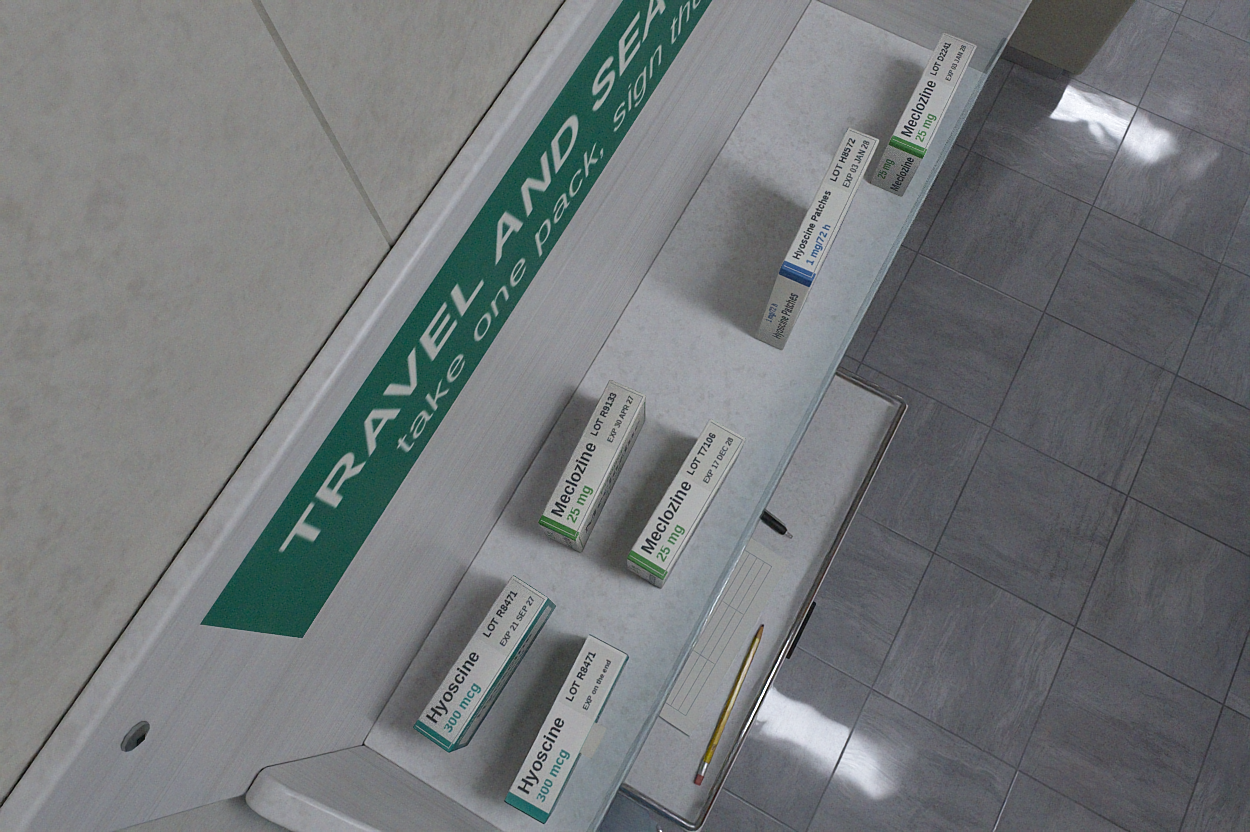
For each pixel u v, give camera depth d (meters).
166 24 0.136
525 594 0.399
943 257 1.989
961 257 1.989
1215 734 1.692
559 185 0.299
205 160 0.157
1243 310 1.945
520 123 0.248
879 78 0.527
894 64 0.529
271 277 0.192
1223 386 1.894
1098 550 1.796
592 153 0.313
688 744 0.908
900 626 1.756
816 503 0.979
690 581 0.442
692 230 0.499
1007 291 1.963
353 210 0.209
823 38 0.535
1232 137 2.071
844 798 1.666
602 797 0.413
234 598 0.228
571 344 0.418
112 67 0.131
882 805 1.662
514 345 0.340
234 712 0.265
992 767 1.679
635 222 0.417
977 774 1.676
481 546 0.449
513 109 0.243
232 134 0.160
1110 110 2.096
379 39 0.186
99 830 0.223
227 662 0.244
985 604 1.767
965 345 1.927
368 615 0.337
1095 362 1.913
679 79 0.369
